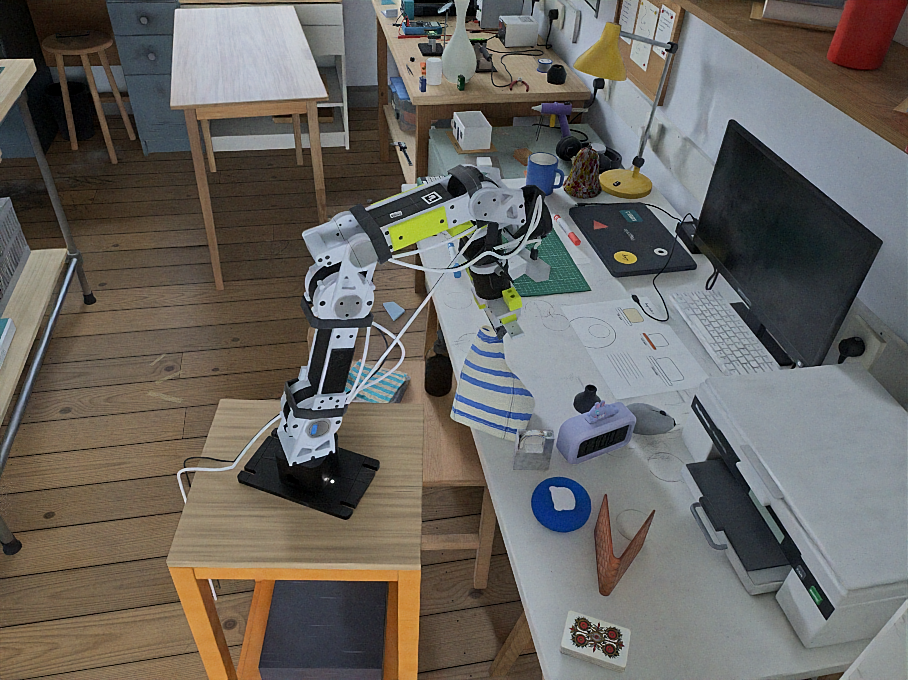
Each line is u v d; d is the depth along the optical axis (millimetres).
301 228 3184
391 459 1259
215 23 2976
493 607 1818
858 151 1315
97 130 3864
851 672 153
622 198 1977
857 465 1051
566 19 2620
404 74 2477
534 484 1190
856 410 1141
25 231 3065
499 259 1087
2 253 2319
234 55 2689
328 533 1136
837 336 1389
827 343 1225
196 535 1122
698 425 1215
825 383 1188
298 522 1149
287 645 1460
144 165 3578
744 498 1117
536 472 1211
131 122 3963
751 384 1178
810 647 982
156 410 2292
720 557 1097
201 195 2566
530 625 1017
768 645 991
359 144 3877
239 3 3512
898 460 1062
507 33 2706
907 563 924
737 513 1094
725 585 1060
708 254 1566
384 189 3498
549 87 2443
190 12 3078
